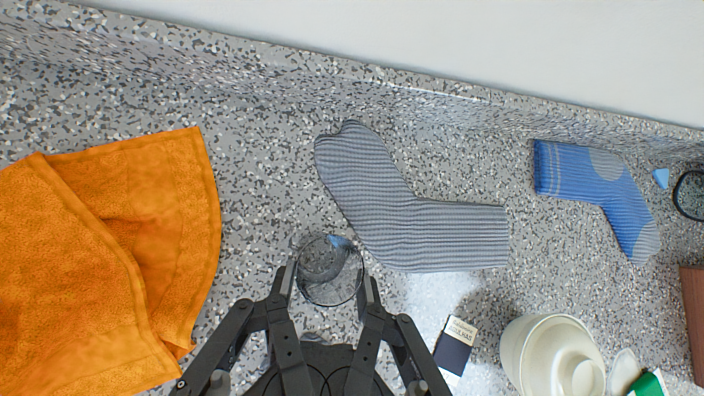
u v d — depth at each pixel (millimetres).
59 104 233
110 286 211
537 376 253
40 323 176
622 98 308
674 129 350
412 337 150
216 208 254
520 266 346
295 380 109
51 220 198
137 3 197
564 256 367
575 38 215
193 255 240
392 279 297
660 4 181
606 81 275
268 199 271
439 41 225
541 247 358
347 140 290
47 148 228
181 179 245
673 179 448
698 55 230
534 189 366
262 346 255
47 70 234
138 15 208
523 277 345
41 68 233
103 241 209
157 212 234
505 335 301
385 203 292
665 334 403
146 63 225
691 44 217
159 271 235
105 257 212
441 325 307
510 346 285
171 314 219
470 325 314
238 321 137
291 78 240
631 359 379
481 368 315
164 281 233
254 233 264
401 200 298
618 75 263
